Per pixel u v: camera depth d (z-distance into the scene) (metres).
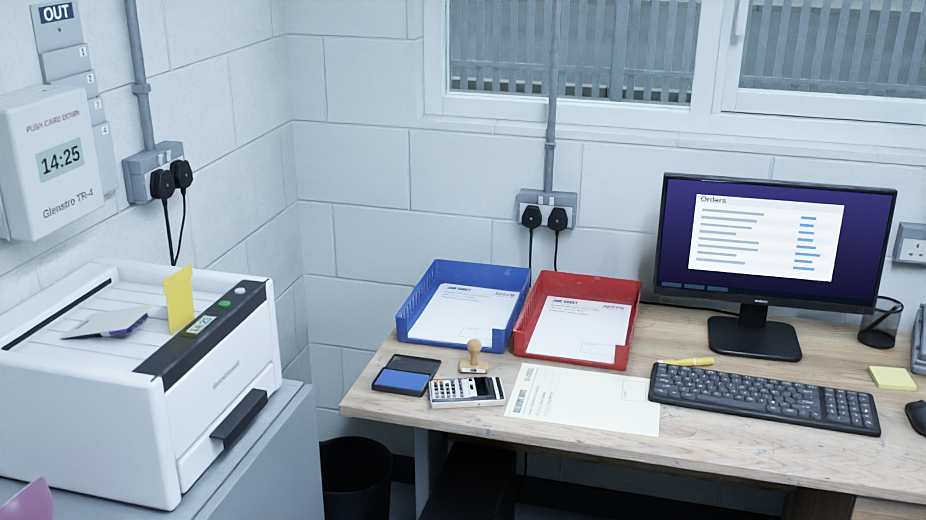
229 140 1.931
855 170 1.919
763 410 1.632
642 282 2.065
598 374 1.783
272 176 2.160
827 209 1.761
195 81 1.769
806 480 1.471
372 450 2.328
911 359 1.825
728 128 2.020
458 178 2.178
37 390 1.156
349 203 2.287
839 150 1.911
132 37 1.522
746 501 2.327
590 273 2.185
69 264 1.448
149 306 1.308
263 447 1.343
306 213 2.333
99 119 1.451
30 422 1.185
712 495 2.348
